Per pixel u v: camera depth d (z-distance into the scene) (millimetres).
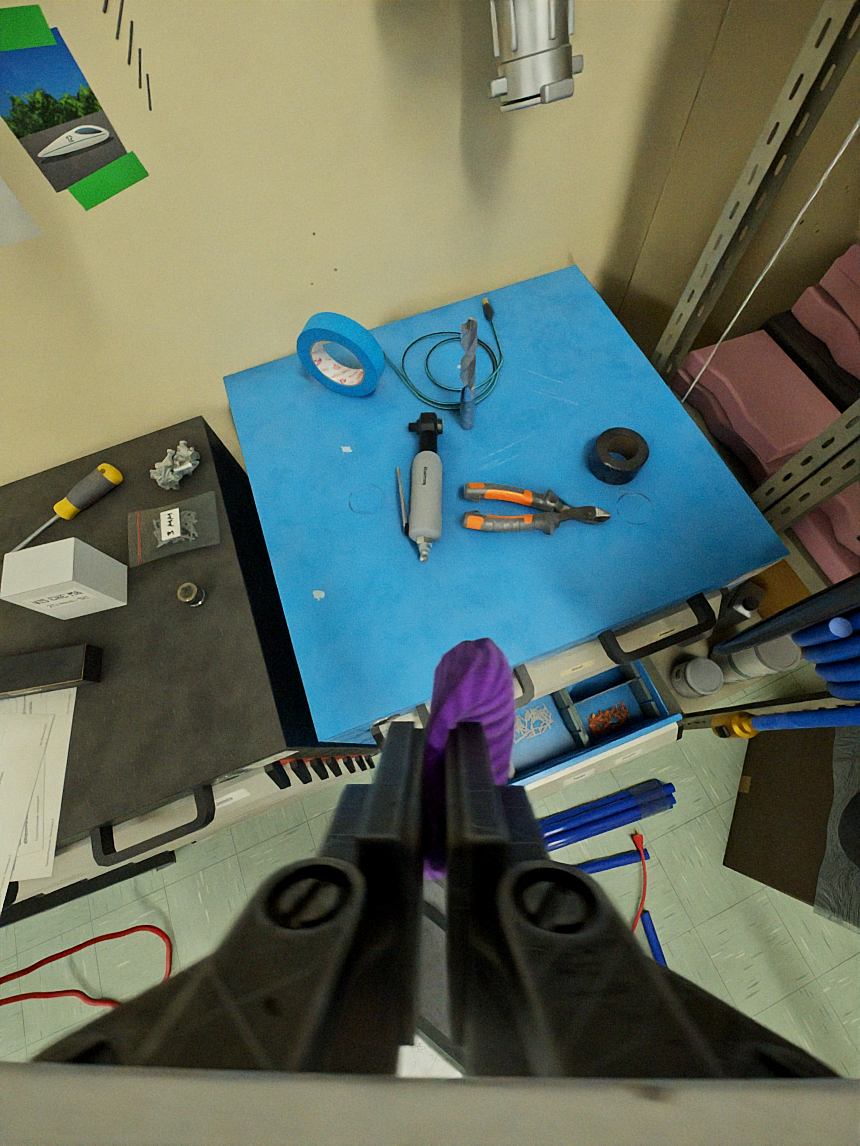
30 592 538
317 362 662
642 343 1116
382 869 55
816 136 790
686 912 1269
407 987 57
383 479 642
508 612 563
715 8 560
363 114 517
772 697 1463
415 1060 491
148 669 591
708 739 1429
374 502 629
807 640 322
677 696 1367
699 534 587
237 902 1335
